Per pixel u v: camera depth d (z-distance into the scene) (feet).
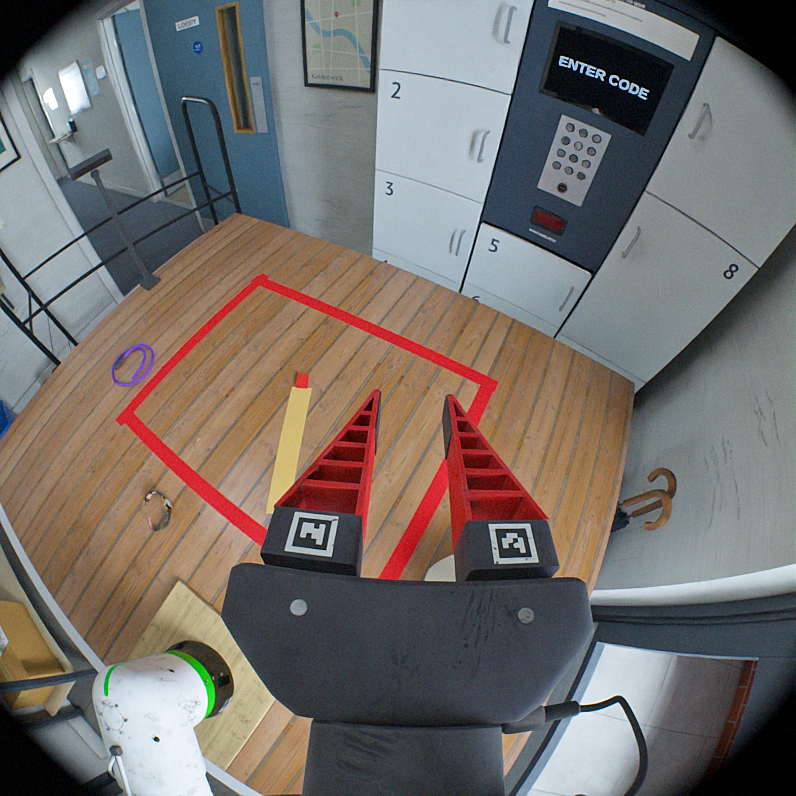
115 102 5.972
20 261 3.772
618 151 1.983
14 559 3.457
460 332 2.942
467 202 3.148
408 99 2.527
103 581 1.646
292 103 4.550
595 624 3.425
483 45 1.827
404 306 3.059
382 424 2.443
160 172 8.572
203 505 2.034
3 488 1.794
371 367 2.689
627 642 2.675
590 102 1.797
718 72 1.022
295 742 1.314
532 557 0.377
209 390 2.487
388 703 0.232
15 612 2.413
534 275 3.394
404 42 2.058
